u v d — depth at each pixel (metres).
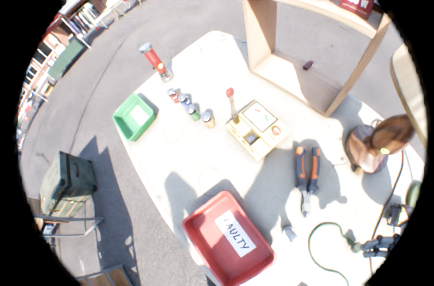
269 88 0.486
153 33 2.585
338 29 1.520
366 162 0.293
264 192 0.364
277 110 0.447
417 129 0.097
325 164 0.351
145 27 2.925
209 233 0.349
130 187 1.285
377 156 0.280
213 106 0.510
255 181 0.380
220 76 0.561
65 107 2.566
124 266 0.970
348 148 0.332
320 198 0.322
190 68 0.626
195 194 0.402
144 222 1.117
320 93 0.417
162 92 0.606
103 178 1.412
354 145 0.320
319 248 0.273
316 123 0.400
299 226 0.309
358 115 0.373
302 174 0.337
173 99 0.534
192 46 0.702
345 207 0.294
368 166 0.289
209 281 0.829
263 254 0.300
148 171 0.468
